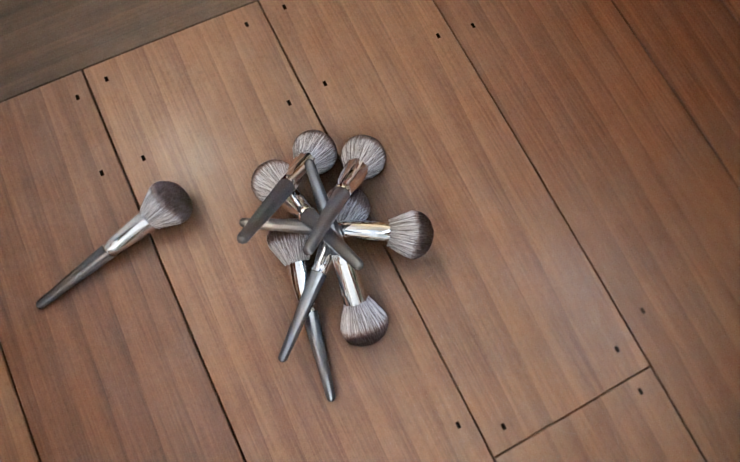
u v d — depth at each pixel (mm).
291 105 543
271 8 570
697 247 530
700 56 586
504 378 488
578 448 476
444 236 518
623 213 535
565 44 580
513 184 536
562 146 549
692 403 492
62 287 473
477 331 497
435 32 574
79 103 531
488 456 471
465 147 543
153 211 467
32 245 494
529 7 589
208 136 530
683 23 596
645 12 596
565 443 477
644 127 560
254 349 482
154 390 469
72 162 516
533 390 487
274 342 485
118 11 559
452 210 525
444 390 483
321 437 467
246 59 553
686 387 495
